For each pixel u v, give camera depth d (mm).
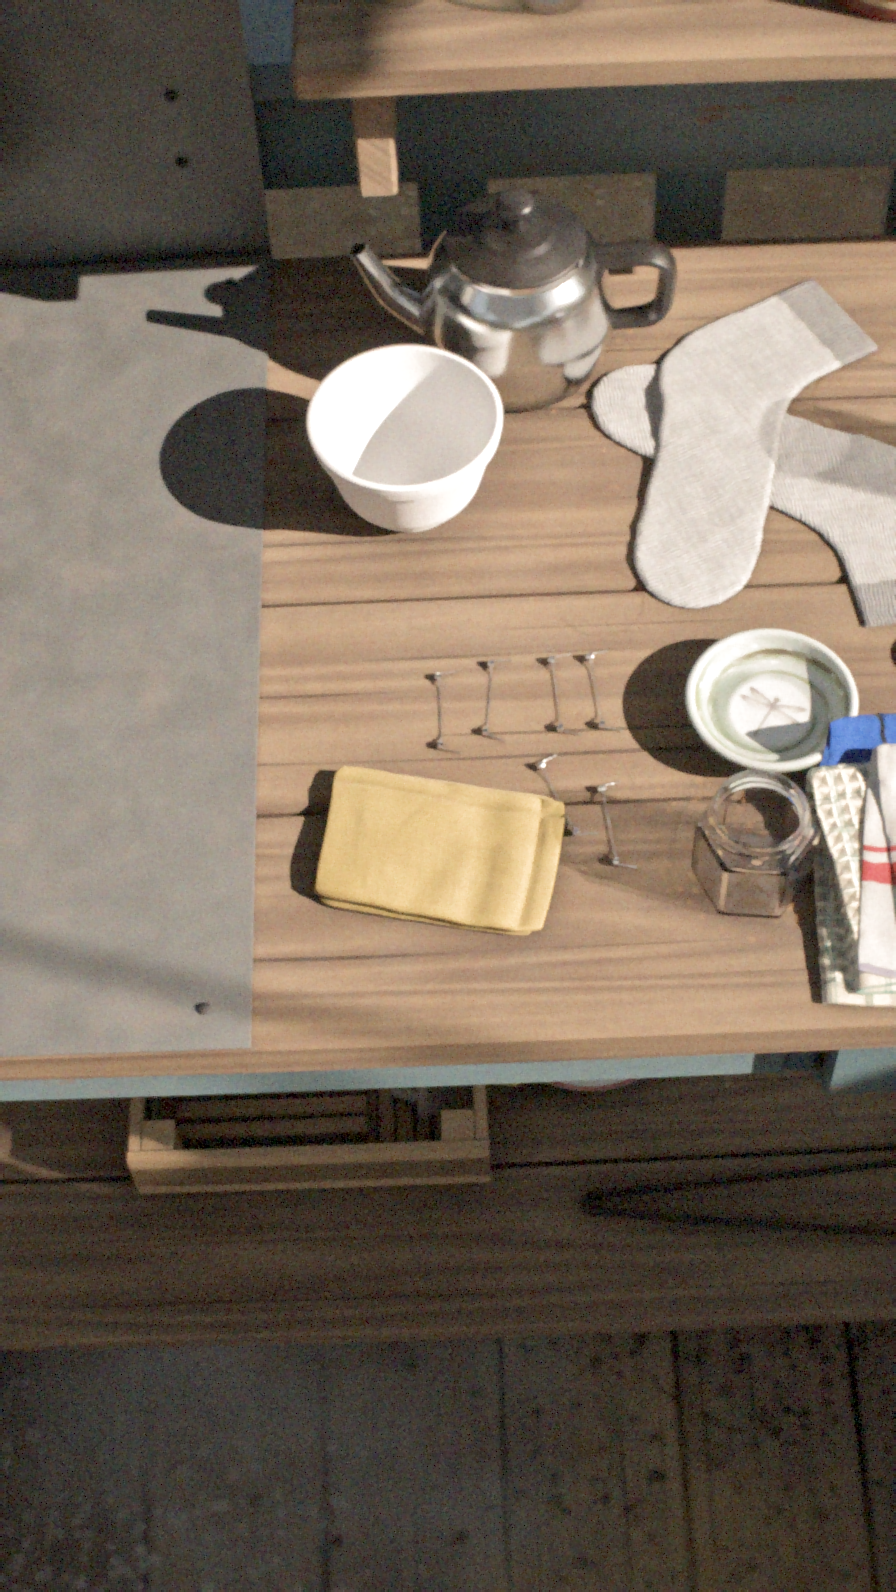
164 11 1330
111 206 1463
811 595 1328
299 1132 1737
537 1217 1718
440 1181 1717
